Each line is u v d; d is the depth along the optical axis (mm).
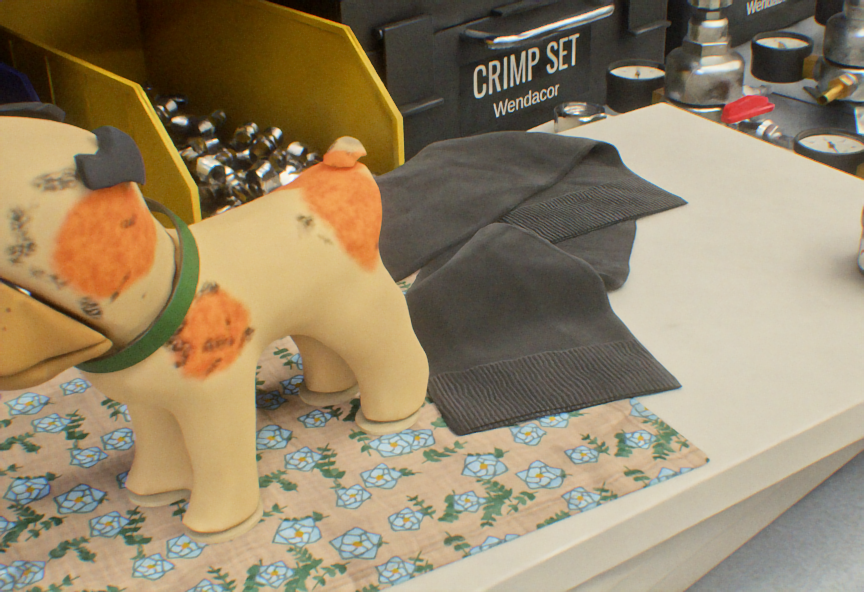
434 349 507
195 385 385
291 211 415
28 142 328
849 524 537
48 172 322
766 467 460
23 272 327
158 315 362
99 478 446
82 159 323
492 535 414
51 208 321
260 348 406
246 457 410
